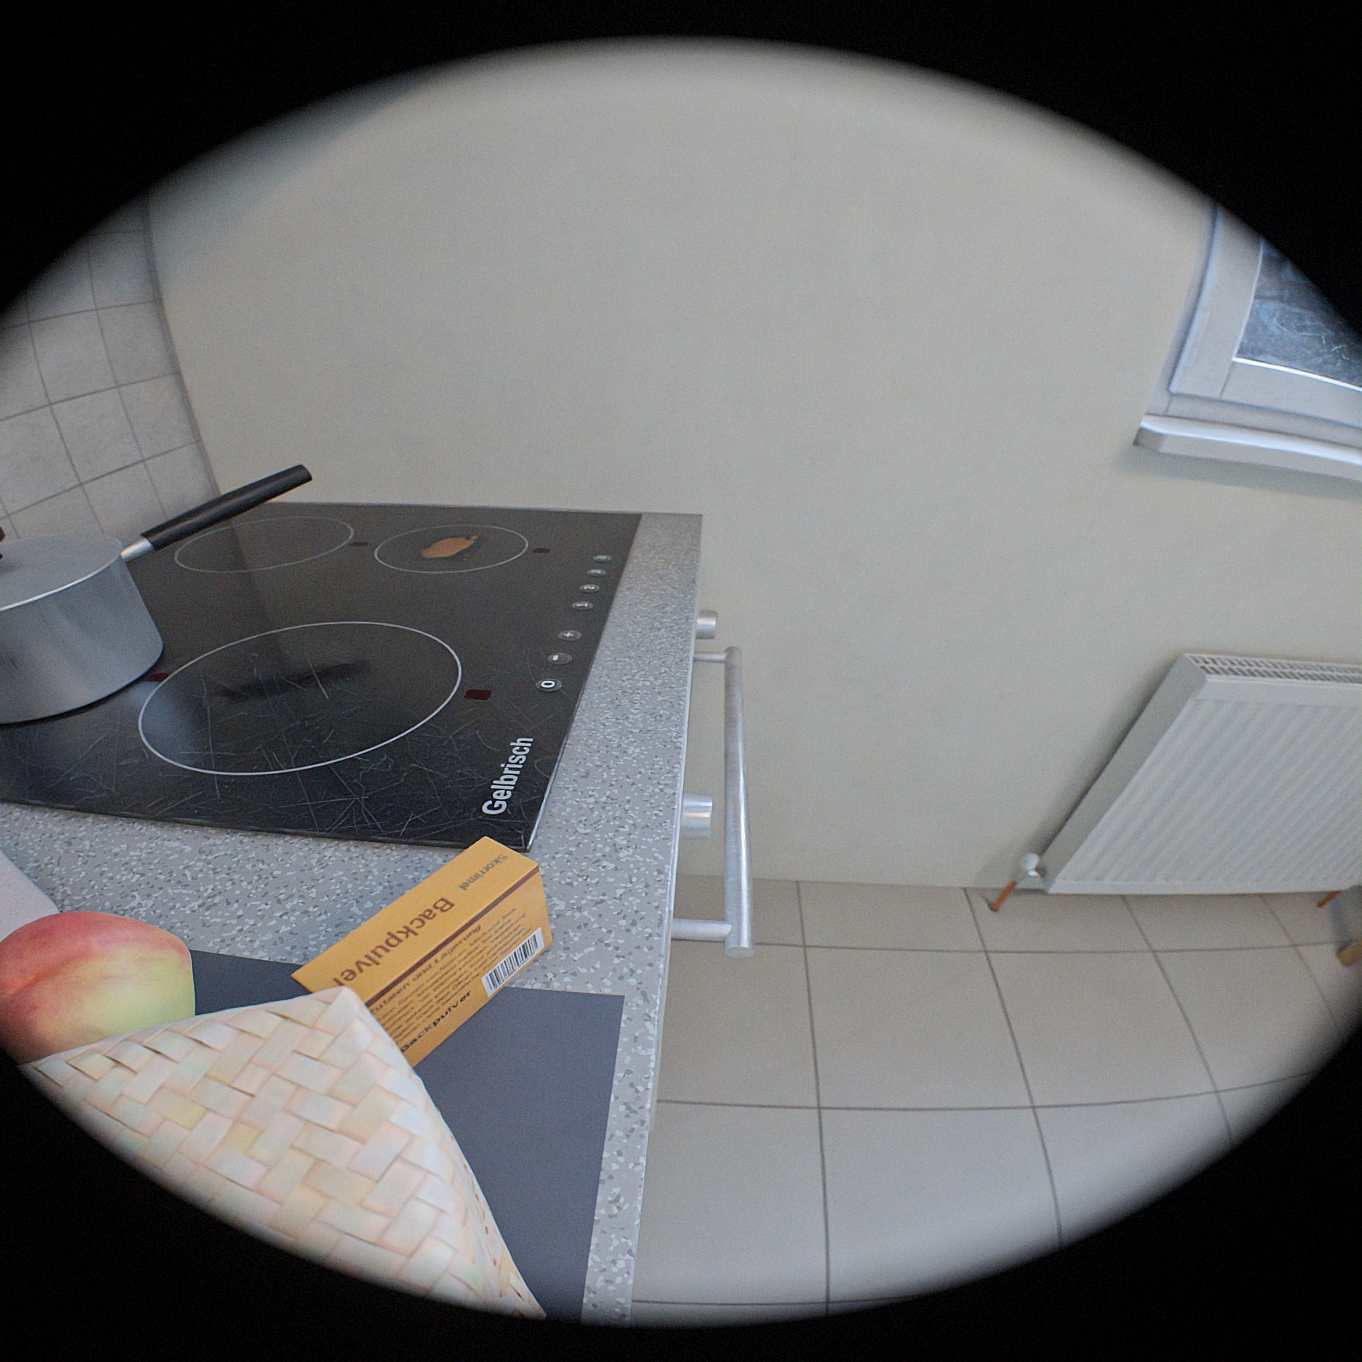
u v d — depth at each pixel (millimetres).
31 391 536
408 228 629
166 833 343
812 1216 819
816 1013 1110
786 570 885
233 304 683
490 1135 222
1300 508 768
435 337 707
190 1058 153
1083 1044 1047
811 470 791
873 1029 1083
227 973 273
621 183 595
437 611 569
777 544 860
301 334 707
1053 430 736
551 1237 191
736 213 610
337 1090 151
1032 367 691
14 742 394
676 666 511
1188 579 852
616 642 542
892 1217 813
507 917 252
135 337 650
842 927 1270
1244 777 971
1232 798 1002
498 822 355
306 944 290
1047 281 629
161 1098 142
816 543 856
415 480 826
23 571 389
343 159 578
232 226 622
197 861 328
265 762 391
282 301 681
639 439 777
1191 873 1146
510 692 464
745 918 510
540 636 536
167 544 487
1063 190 564
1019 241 605
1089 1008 1108
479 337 706
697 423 761
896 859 1305
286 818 351
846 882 1368
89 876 313
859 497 810
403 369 732
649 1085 242
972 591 889
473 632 538
